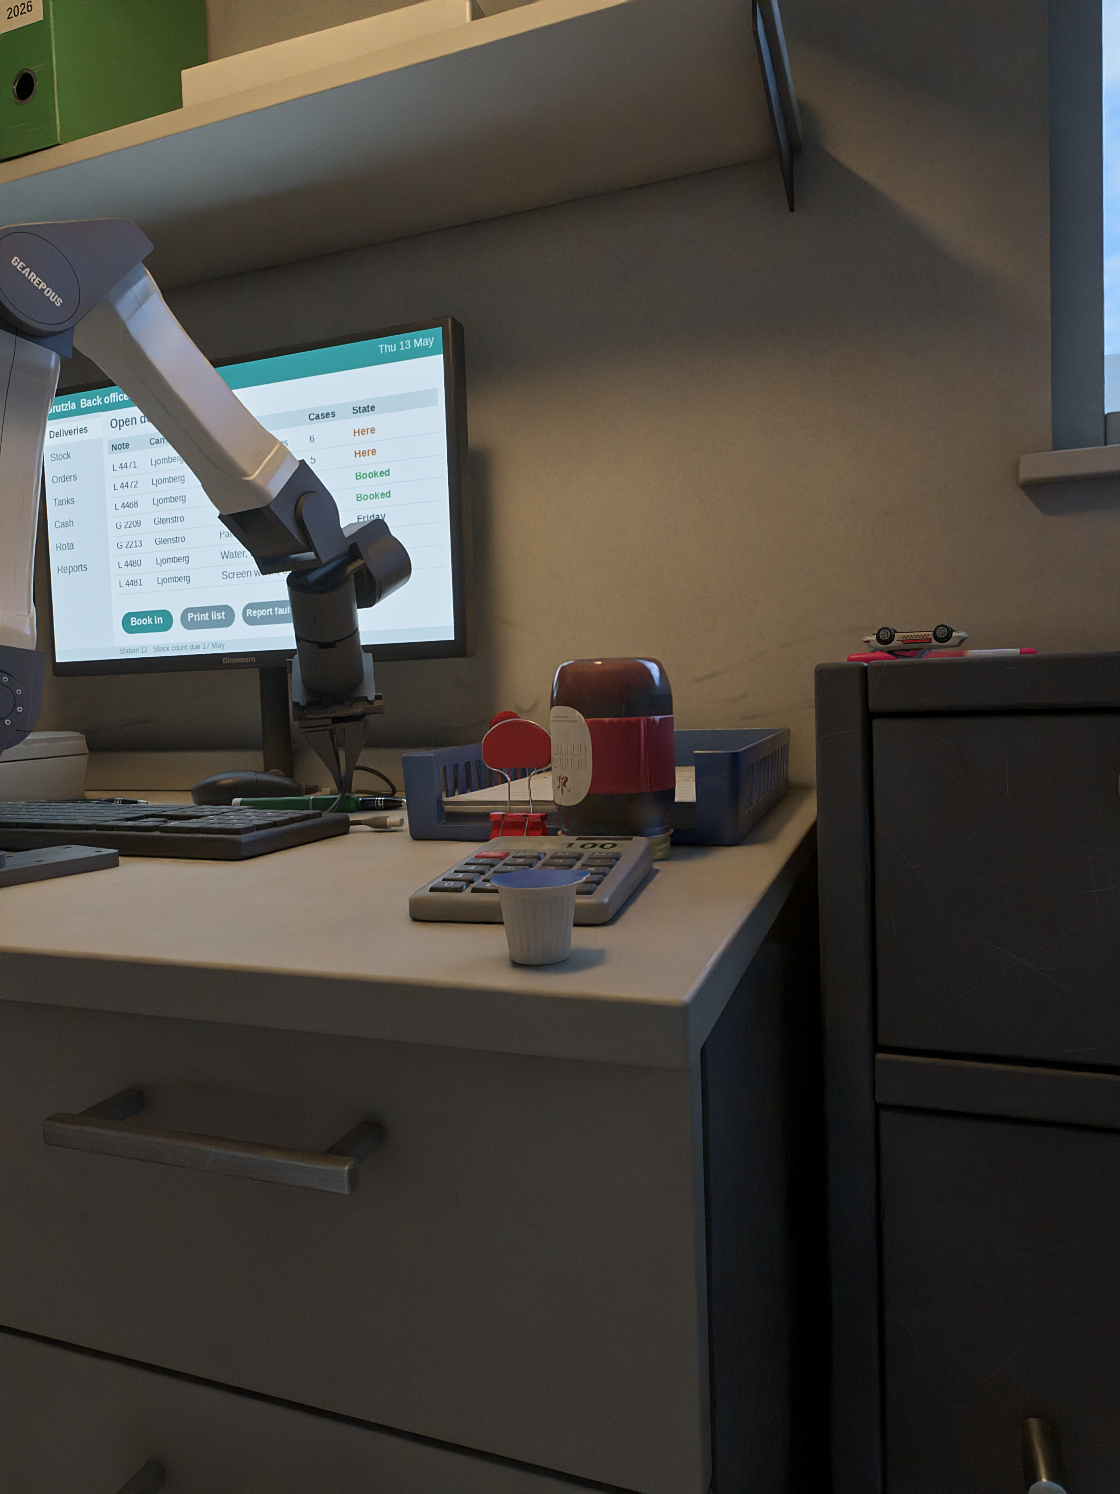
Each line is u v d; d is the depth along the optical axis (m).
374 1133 0.410
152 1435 0.472
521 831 0.653
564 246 1.060
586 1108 0.383
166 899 0.541
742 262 0.996
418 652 0.996
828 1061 0.576
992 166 0.912
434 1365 0.414
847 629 0.982
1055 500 0.911
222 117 0.882
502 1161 0.397
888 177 0.944
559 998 0.352
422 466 0.981
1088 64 0.958
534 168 0.981
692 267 1.014
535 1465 0.406
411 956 0.405
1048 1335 0.545
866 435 0.965
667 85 0.853
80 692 1.335
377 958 0.403
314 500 0.791
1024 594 0.924
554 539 1.084
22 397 0.613
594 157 0.964
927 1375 0.569
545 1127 0.390
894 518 0.960
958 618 0.946
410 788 0.727
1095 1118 0.528
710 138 0.938
